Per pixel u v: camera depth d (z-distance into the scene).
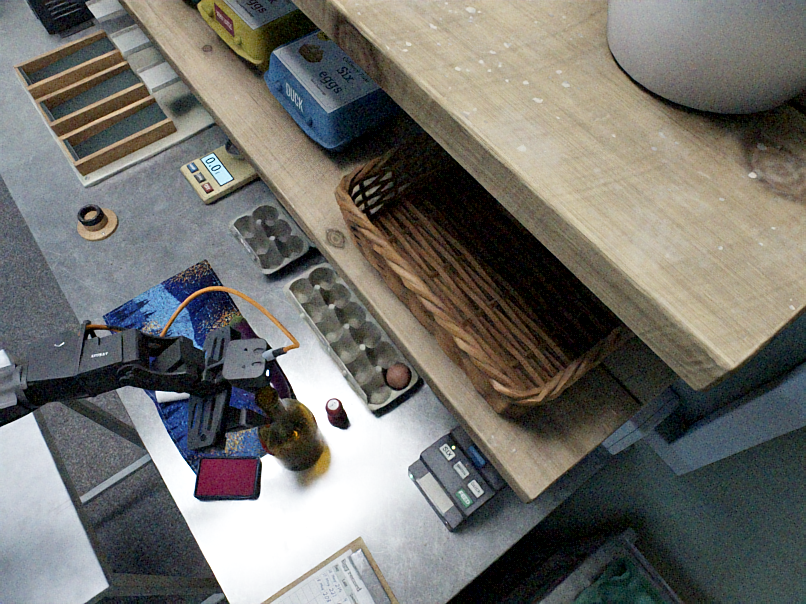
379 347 1.000
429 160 0.616
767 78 0.227
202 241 1.130
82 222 1.101
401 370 0.938
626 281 0.220
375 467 0.922
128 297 1.070
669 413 0.672
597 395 0.536
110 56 1.324
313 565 0.853
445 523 0.834
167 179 1.205
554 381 0.456
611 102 0.261
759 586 0.771
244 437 0.937
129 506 1.740
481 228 0.612
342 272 0.609
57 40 1.413
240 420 0.658
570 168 0.242
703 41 0.219
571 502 1.206
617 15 0.252
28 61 1.310
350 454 0.932
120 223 1.150
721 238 0.225
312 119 0.634
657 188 0.237
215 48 0.765
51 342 0.577
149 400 0.974
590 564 0.945
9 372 0.559
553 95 0.263
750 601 0.813
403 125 0.700
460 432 0.843
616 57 0.268
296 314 1.054
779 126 0.254
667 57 0.237
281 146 0.683
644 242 0.224
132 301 1.064
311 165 0.669
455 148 0.272
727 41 0.214
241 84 0.733
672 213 0.231
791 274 0.217
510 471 0.503
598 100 0.261
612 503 1.029
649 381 0.543
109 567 0.844
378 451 0.935
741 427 0.559
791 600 0.726
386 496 0.901
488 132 0.252
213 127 1.276
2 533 0.836
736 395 0.601
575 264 0.242
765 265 0.219
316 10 0.315
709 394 0.637
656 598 0.894
